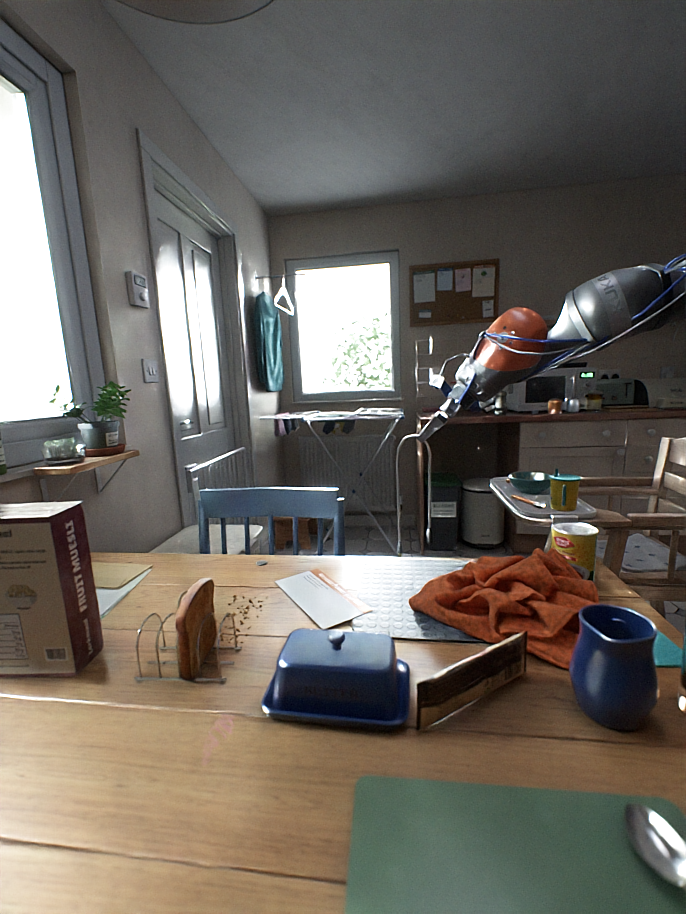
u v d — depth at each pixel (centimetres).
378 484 324.7
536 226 284.4
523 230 285.9
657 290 77.0
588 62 169.3
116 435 122.5
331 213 300.8
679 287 78.9
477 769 42.3
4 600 56.8
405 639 64.0
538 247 286.6
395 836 35.9
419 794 39.5
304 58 160.8
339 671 48.5
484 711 49.6
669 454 136.3
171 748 46.4
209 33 147.7
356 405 323.8
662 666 55.8
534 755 43.6
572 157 242.8
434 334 306.3
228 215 234.3
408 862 33.9
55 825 38.6
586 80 179.6
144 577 89.8
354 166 242.2
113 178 138.6
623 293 77.5
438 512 276.6
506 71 172.3
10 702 54.5
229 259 241.0
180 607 53.9
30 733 49.4
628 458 249.5
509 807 37.9
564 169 256.6
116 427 122.1
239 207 251.1
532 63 168.5
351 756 44.4
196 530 171.6
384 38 153.1
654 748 43.8
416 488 329.4
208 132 204.3
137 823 38.5
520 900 31.2
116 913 31.9
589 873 32.7
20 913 32.1
